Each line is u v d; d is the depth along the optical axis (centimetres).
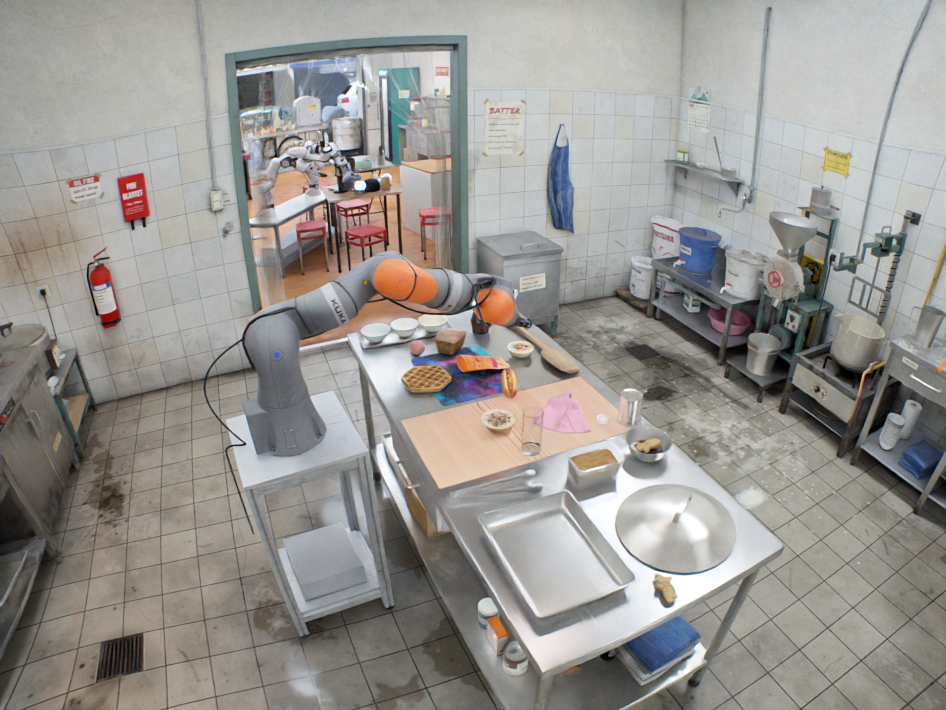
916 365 240.7
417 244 623.7
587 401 209.7
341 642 208.5
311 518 269.6
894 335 303.4
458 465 179.2
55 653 187.0
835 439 317.2
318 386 373.6
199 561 239.4
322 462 176.5
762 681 184.2
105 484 279.9
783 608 214.0
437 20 329.0
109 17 250.0
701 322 424.0
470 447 187.0
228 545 250.1
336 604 209.6
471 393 214.5
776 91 338.6
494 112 378.8
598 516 159.6
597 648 121.3
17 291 292.3
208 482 288.3
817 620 205.5
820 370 306.0
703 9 371.0
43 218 281.4
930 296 273.7
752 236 405.4
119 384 353.8
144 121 284.1
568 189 429.7
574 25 365.8
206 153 312.2
